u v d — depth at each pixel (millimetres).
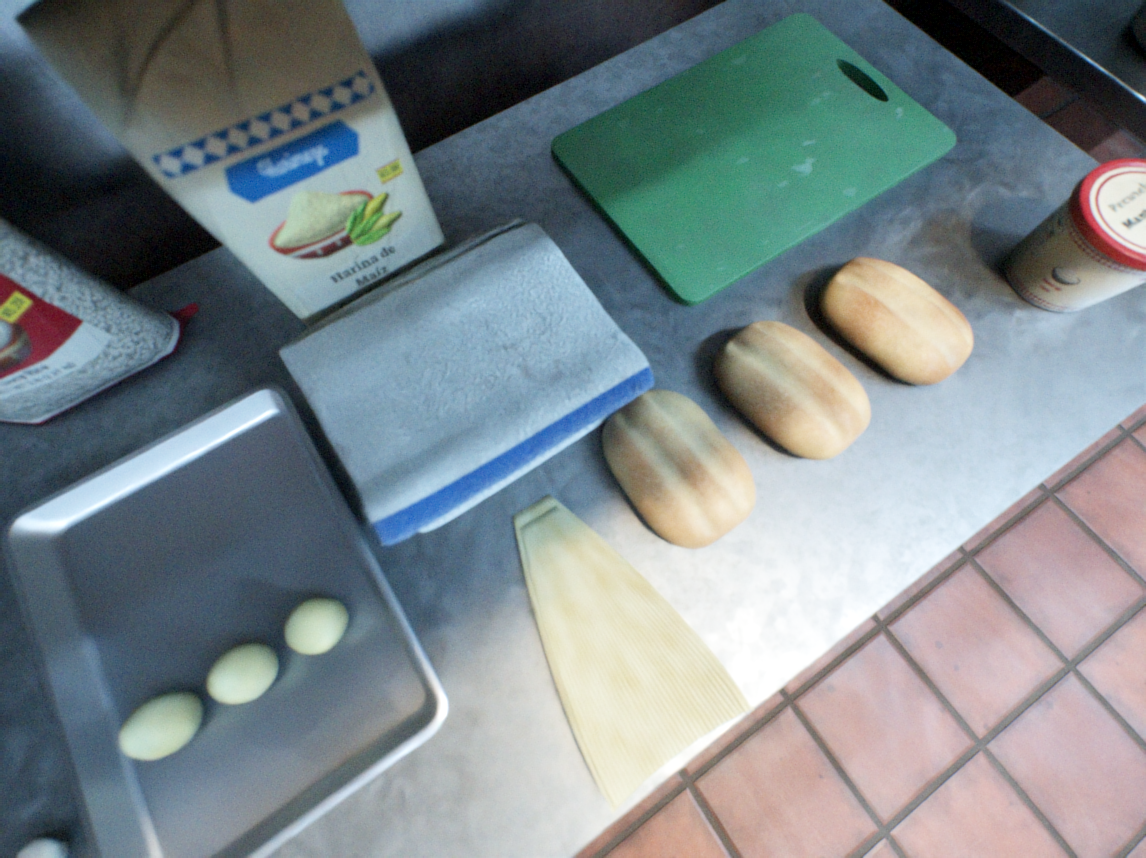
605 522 403
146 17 243
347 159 316
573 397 348
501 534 400
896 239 489
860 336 424
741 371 408
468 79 586
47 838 323
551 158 526
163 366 451
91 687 361
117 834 326
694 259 470
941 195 506
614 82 561
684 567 391
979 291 469
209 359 453
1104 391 436
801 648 371
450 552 396
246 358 453
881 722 575
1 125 403
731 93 539
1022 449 419
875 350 423
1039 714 577
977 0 614
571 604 381
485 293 388
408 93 560
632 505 407
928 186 509
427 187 515
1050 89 888
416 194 372
